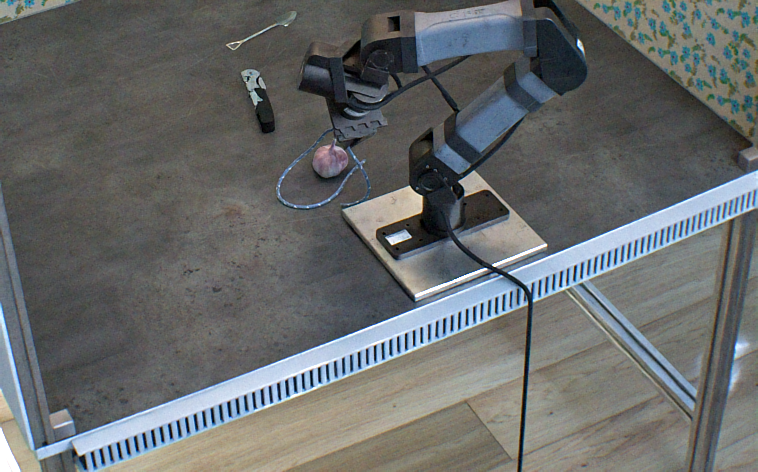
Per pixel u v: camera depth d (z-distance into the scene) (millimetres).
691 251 3484
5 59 2805
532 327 3315
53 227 2399
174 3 2934
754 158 2402
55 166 2529
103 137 2590
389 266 2267
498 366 3223
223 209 2416
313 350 2152
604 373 3184
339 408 3150
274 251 2326
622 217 2344
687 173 2423
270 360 2134
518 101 2164
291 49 2781
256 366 2126
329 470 3010
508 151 2499
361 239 2339
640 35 2699
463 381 3193
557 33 2080
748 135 2481
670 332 3271
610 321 2998
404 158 2499
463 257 2272
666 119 2546
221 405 2083
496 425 3083
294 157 2517
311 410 3150
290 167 2459
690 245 3502
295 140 2555
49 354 2163
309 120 2599
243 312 2218
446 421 3102
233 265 2305
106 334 2193
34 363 1935
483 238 2305
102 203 2443
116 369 2133
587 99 2605
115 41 2834
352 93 2171
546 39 2087
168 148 2555
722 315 2605
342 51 2162
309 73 2163
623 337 2958
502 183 2431
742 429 3019
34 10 2927
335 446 3063
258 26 2850
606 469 2963
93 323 2213
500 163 2474
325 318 2199
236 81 2706
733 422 3037
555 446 3024
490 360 3240
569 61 2104
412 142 2290
